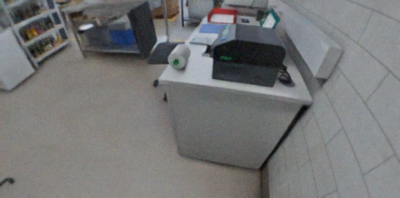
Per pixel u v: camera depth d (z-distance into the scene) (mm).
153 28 1476
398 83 213
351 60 364
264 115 684
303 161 561
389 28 228
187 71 701
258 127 749
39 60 2351
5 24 1783
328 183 387
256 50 518
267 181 912
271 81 589
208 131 862
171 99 745
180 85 657
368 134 282
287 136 761
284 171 712
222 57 559
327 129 449
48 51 2516
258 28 616
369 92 293
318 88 537
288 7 865
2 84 1730
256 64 555
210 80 650
